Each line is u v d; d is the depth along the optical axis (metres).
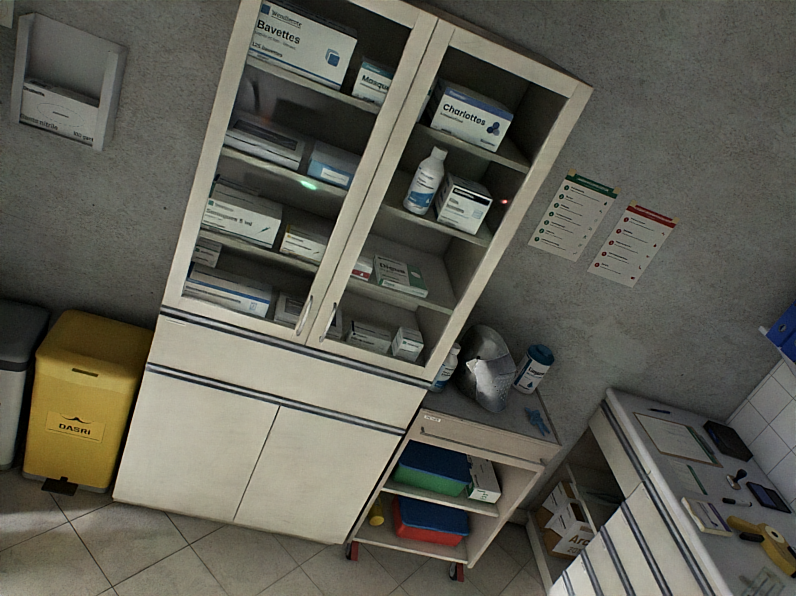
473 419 2.160
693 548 2.009
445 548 2.591
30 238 2.114
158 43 1.821
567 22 1.864
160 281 2.234
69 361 1.985
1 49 1.802
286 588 2.286
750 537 2.055
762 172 2.164
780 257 2.353
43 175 2.004
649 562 2.169
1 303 2.127
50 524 2.140
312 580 2.355
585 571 2.457
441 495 2.417
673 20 1.881
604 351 2.536
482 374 2.173
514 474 2.440
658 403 2.689
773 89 2.012
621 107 2.011
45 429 2.126
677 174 2.147
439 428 2.147
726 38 1.919
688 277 2.373
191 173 2.032
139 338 2.192
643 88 1.983
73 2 1.751
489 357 2.165
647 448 2.330
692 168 2.139
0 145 1.945
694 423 2.664
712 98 2.015
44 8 1.754
